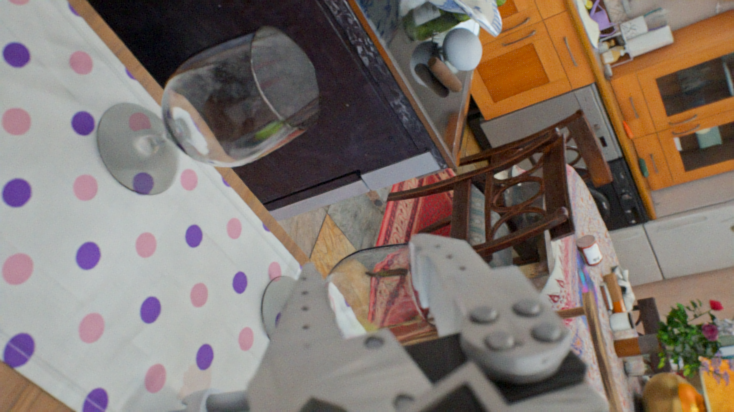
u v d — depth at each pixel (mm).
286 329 149
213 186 479
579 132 2858
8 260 326
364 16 773
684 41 3634
